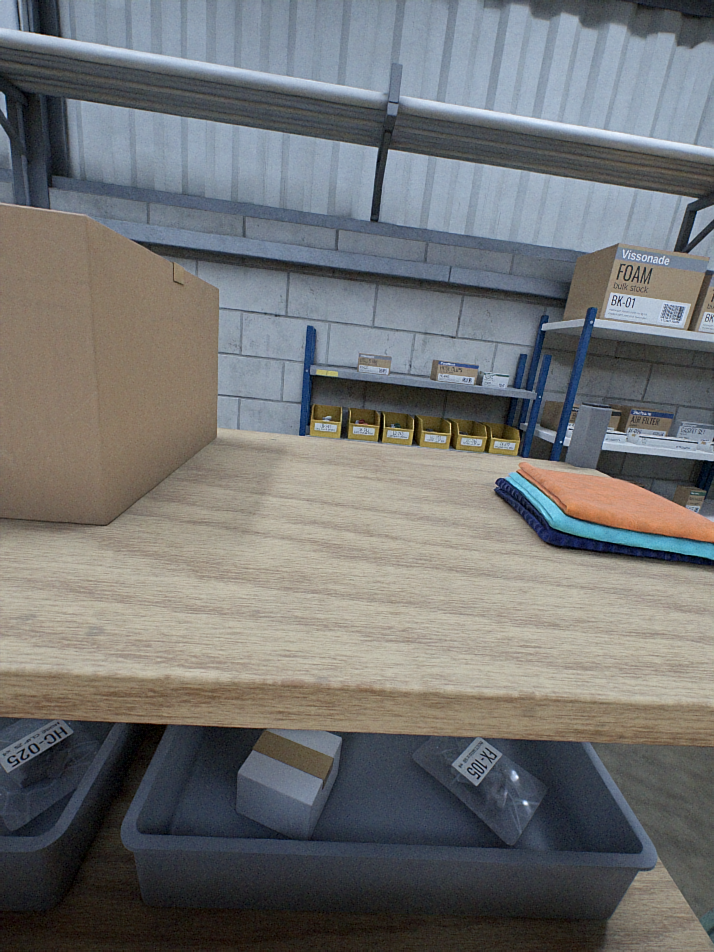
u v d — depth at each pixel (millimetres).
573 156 1846
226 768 443
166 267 302
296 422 2358
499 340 2285
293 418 2351
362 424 2085
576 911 350
